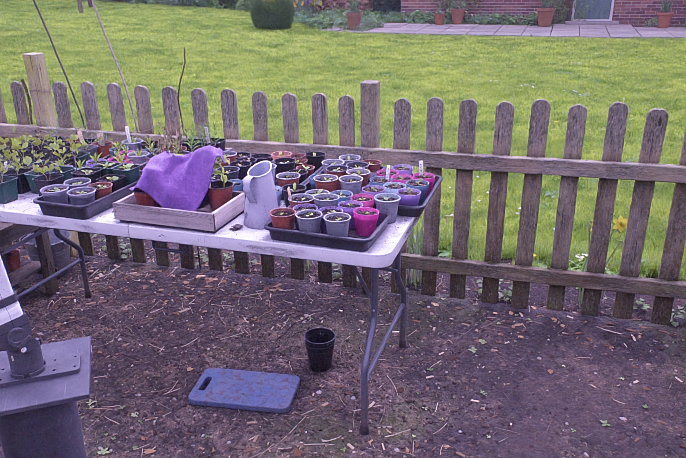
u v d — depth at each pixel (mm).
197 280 3537
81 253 3265
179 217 2182
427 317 3138
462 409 2490
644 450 2278
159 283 3508
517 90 8483
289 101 3114
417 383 2643
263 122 3192
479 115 7207
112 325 3101
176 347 2912
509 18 16854
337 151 3097
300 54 11979
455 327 3050
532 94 8181
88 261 3787
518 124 6710
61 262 3578
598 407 2493
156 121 7051
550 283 3040
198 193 2258
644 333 2978
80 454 1469
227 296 3362
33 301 3344
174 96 3275
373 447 2299
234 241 2141
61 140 2996
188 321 3130
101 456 2281
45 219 2358
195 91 3232
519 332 3000
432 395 2571
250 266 3681
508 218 4317
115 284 3505
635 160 5419
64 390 1342
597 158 5469
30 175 2542
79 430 1463
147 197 2246
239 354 2859
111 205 2417
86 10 17735
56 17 15867
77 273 3642
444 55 11779
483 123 6753
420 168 2501
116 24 15128
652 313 2999
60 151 2721
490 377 2678
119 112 3397
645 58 10973
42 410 1358
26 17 15631
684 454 2257
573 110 2776
